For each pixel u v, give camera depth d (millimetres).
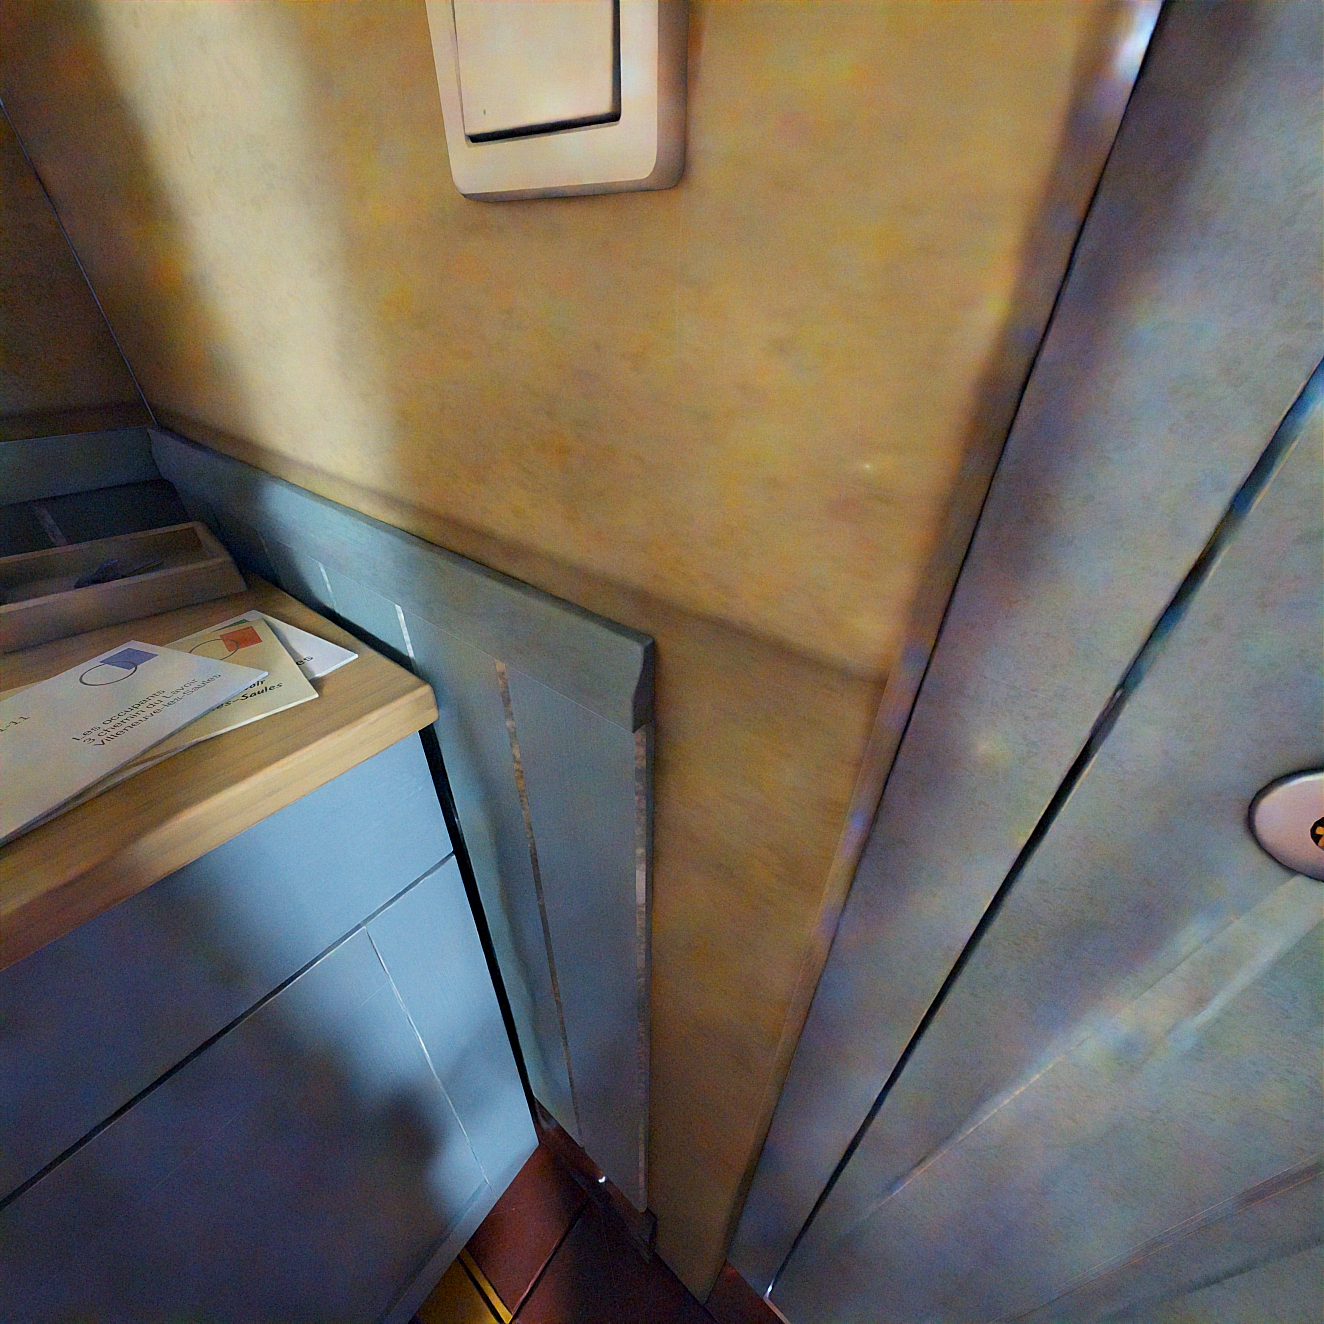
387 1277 579
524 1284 722
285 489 369
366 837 347
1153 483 152
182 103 264
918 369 130
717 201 141
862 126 118
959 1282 403
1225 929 192
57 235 431
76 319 452
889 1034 326
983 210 112
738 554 183
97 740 279
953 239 117
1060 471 163
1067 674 185
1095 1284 340
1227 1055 211
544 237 176
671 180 143
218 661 336
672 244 152
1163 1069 230
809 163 126
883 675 172
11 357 434
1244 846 178
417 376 246
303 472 362
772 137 128
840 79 117
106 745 276
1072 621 177
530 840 376
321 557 365
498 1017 554
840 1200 463
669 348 166
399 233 214
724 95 130
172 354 409
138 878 245
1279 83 116
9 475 443
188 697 307
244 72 228
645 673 227
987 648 197
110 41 278
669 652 224
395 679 335
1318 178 117
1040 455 164
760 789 227
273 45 212
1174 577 158
